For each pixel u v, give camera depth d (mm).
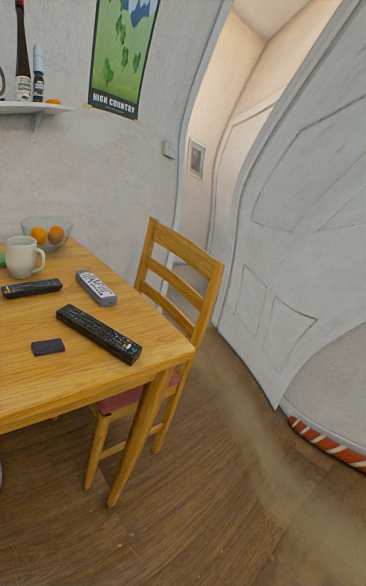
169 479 1182
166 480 1179
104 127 848
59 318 621
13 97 634
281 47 1942
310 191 1093
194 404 1533
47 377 499
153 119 853
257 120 2028
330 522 938
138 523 1033
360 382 1142
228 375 1757
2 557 905
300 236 1128
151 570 872
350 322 1041
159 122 870
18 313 642
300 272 1148
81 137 861
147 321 663
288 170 1146
